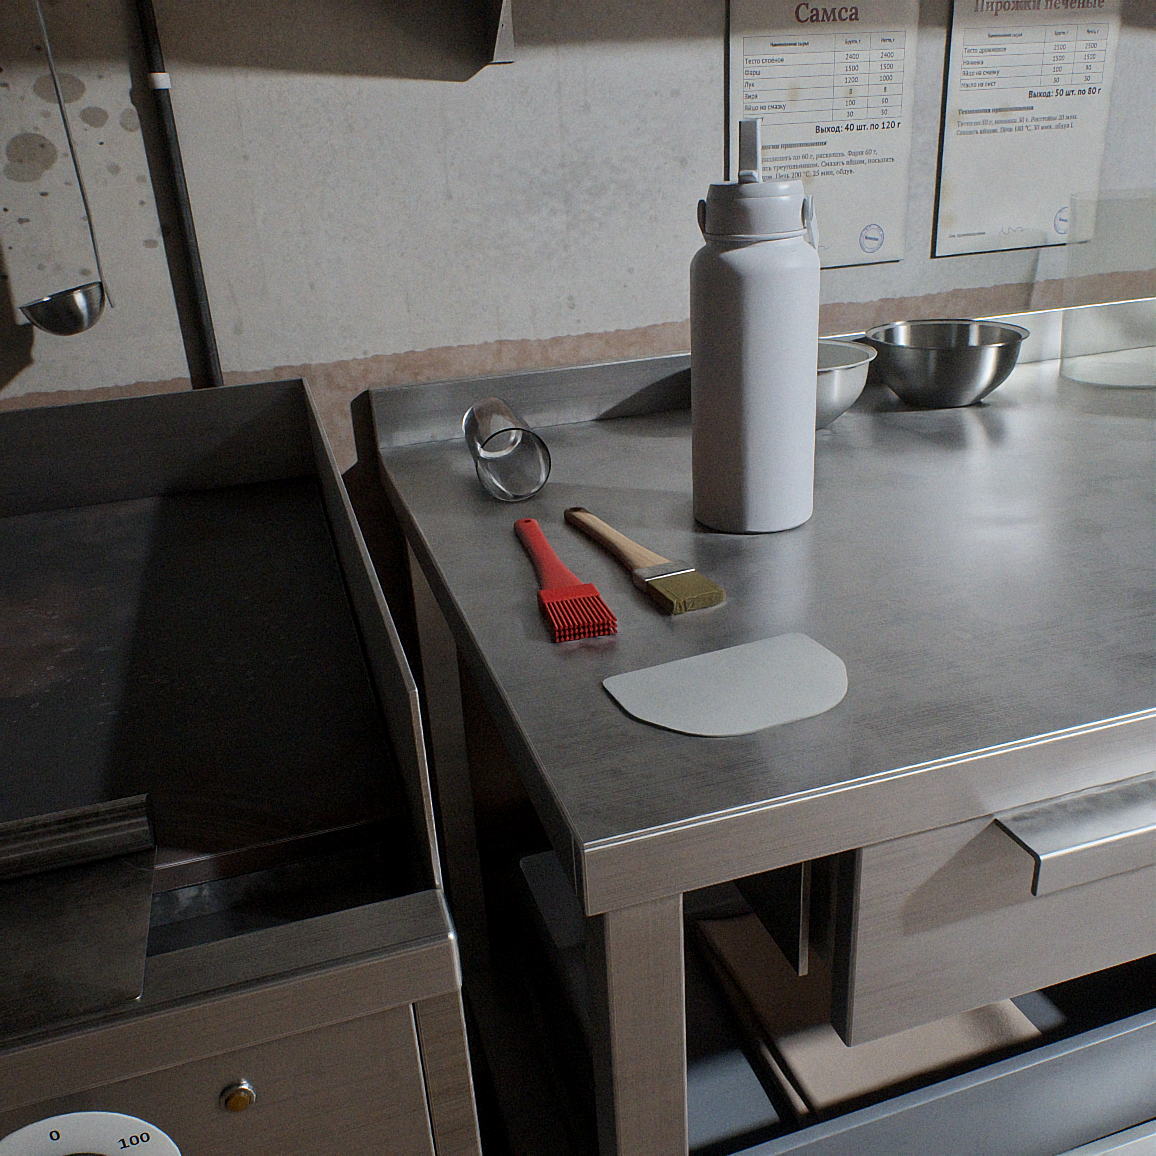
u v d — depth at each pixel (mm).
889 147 1117
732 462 760
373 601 501
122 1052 380
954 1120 810
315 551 799
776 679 570
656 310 1110
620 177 1050
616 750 518
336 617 684
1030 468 885
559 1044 1001
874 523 786
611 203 1057
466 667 1195
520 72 988
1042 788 522
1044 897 568
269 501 920
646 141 1045
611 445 1023
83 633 684
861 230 1141
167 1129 412
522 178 1023
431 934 405
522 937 1335
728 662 591
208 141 933
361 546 544
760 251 706
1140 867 582
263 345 1008
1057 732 512
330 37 932
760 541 766
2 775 529
